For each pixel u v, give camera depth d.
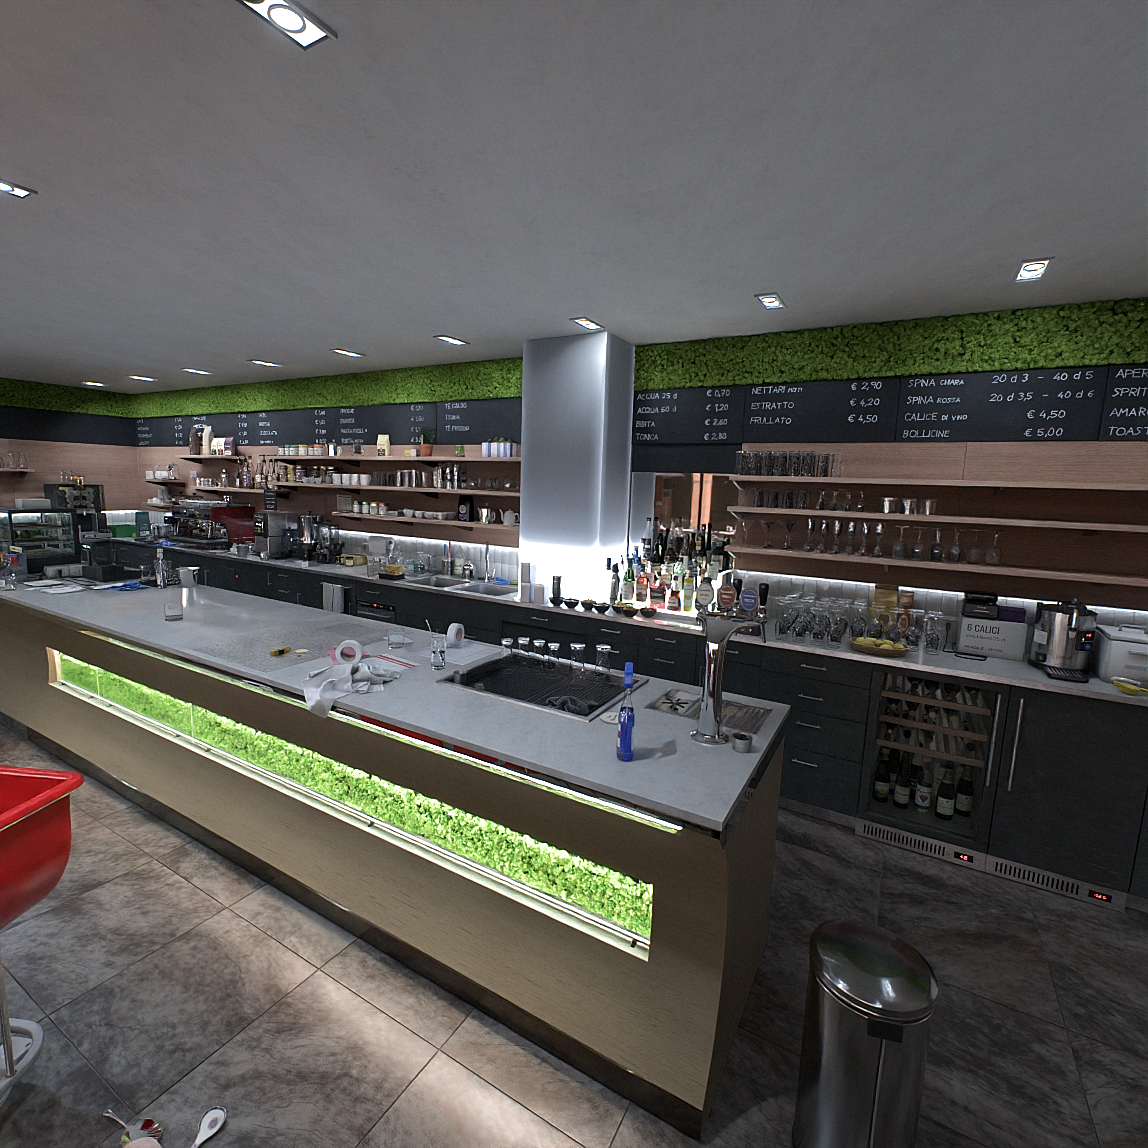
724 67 1.355
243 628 3.159
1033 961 2.335
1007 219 2.051
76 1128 1.635
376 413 5.428
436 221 2.214
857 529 3.520
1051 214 2.004
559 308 3.265
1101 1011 2.117
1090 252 2.301
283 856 2.606
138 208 2.185
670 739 1.944
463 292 3.041
